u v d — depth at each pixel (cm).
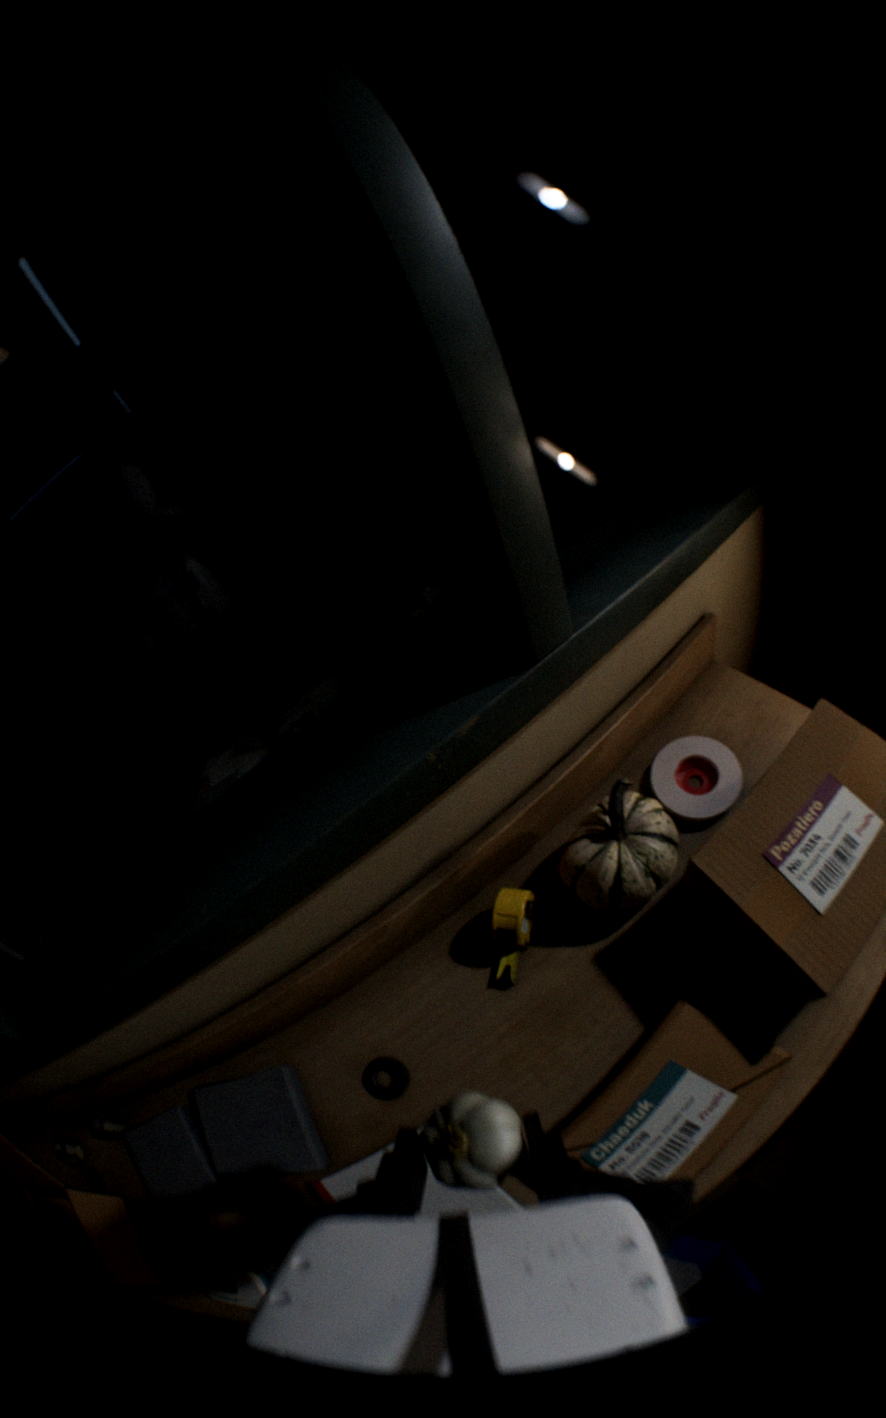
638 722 42.7
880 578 52.5
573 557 40.4
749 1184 30.0
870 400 33.6
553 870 38.7
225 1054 30.7
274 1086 27.0
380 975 36.1
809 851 22.0
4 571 378.2
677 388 69.0
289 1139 22.3
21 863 88.9
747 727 40.6
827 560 63.2
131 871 29.9
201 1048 28.3
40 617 451.2
